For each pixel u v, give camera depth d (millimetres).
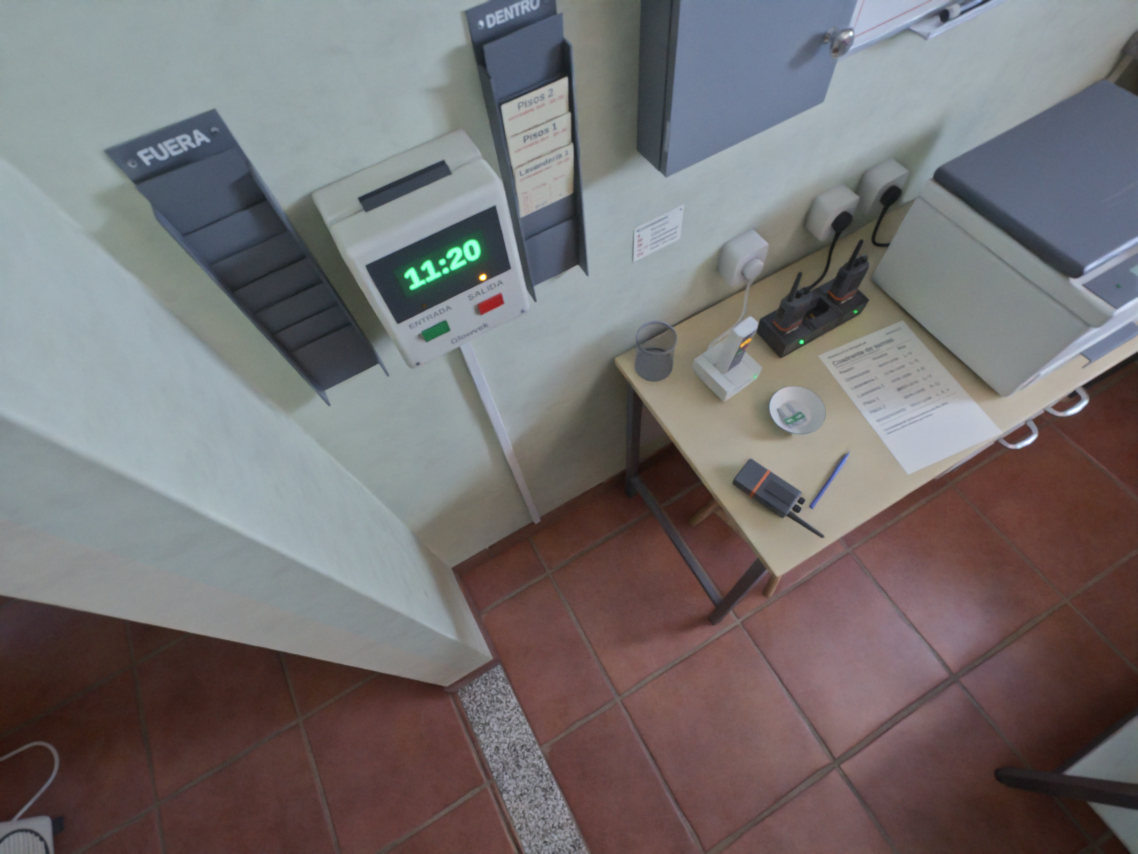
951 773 1450
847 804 1438
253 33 488
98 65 456
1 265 398
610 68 683
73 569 458
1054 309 917
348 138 592
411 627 1005
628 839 1442
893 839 1401
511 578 1762
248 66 503
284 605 693
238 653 1728
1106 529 1686
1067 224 895
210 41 478
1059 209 910
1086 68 1290
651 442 1736
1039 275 912
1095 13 1134
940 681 1543
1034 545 1681
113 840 1538
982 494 1760
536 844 1452
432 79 589
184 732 1641
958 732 1488
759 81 719
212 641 1750
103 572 479
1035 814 1403
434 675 1379
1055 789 1249
